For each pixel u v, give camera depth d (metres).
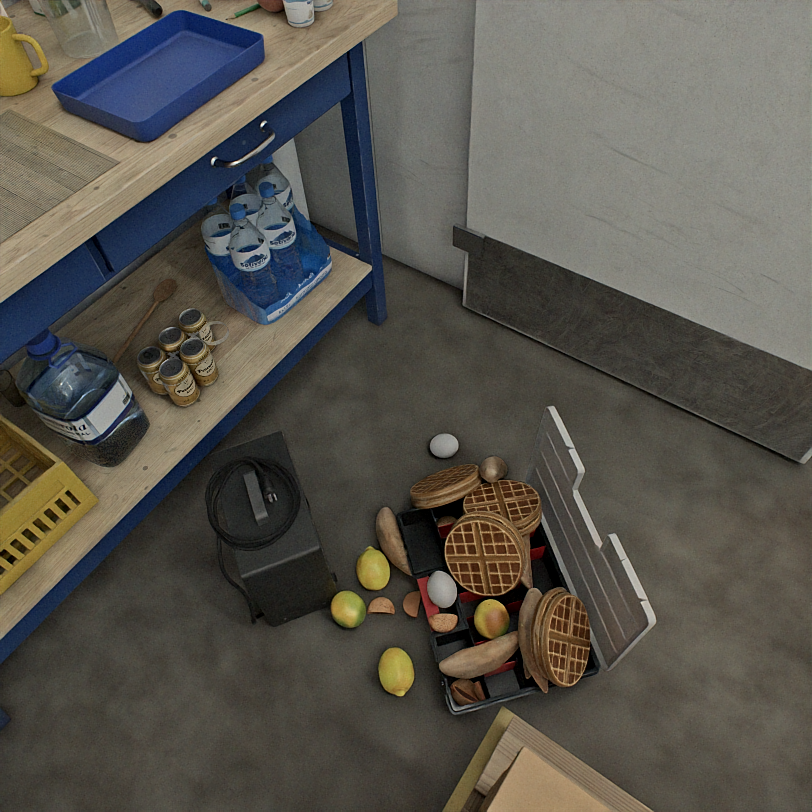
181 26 1.205
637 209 1.411
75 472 1.454
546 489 1.499
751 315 1.429
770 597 1.479
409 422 1.788
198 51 1.175
